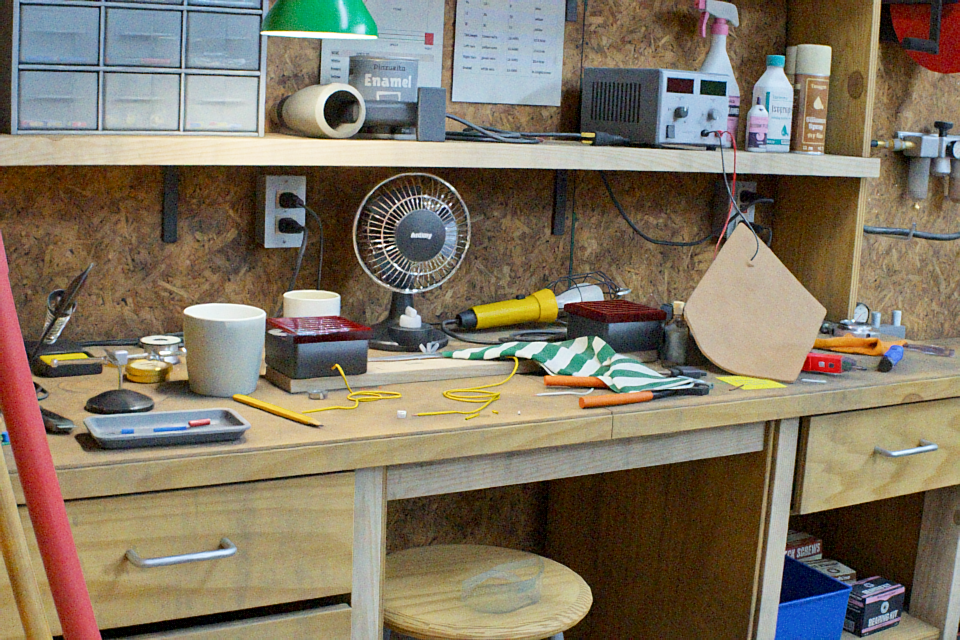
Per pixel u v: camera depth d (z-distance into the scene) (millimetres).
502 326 2218
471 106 2173
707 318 1982
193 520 1402
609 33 2288
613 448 1735
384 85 1908
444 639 1586
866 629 2147
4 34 1668
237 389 1629
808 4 2439
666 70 2043
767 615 1928
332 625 1518
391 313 2006
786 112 2285
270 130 1997
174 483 1369
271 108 1971
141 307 1943
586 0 2250
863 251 2727
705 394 1777
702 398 1757
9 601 1309
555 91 2246
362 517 1532
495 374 1833
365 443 1481
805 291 2117
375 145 1809
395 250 1914
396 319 2000
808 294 2118
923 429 2012
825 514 2482
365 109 1829
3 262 730
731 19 2316
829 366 1940
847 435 1919
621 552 2204
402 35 2077
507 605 1669
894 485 2000
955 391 2017
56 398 1569
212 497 1409
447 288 2215
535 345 1888
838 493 1933
